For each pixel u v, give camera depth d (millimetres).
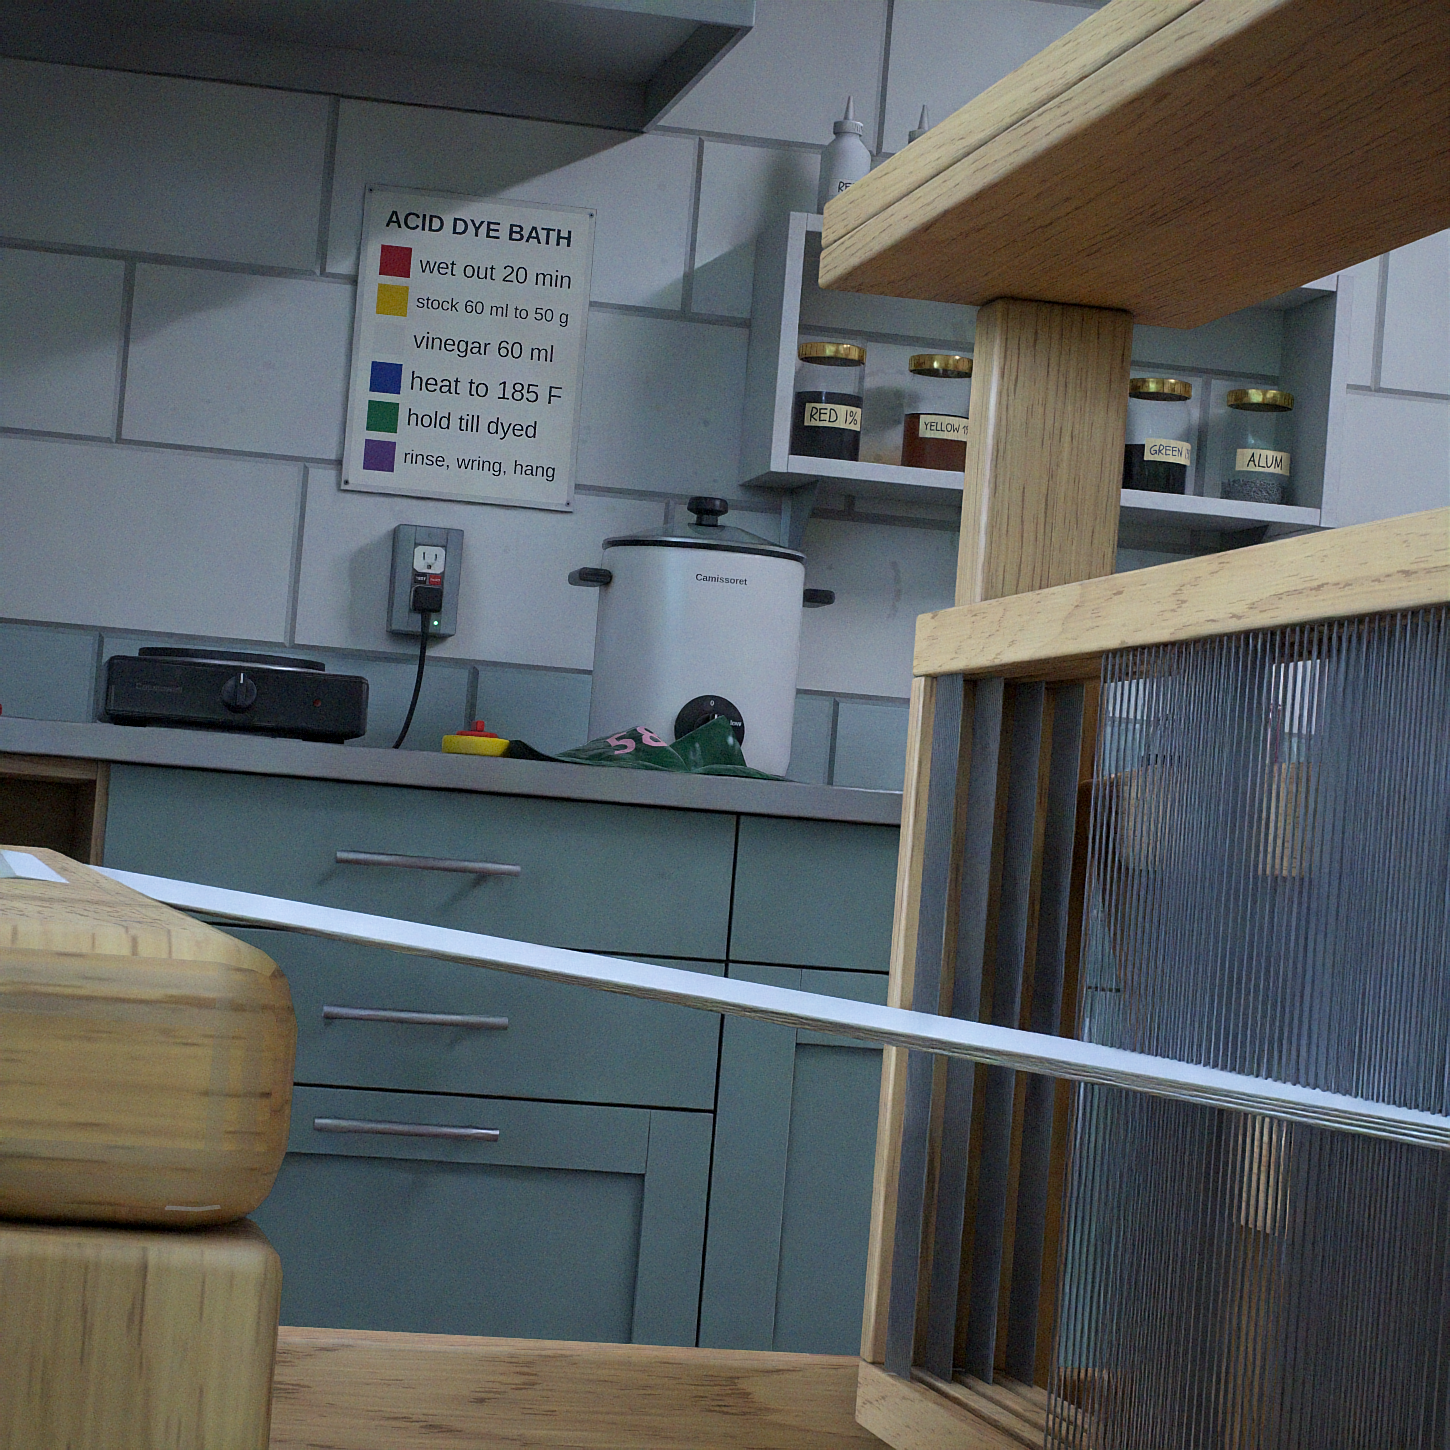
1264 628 1188
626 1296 3422
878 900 3471
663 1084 3425
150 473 3961
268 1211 3357
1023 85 1355
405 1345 1590
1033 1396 1541
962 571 1672
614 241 4069
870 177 1587
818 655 4105
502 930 3398
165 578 3962
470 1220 3394
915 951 1605
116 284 3959
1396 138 1255
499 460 4031
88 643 3944
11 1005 479
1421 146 1265
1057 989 1575
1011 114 1368
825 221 1668
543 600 4044
